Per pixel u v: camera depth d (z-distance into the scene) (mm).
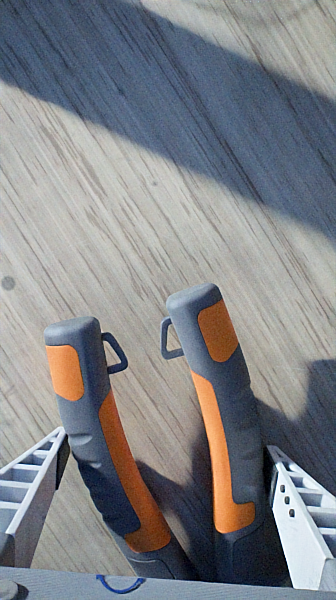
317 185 193
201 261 195
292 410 199
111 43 189
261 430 200
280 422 200
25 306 196
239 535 179
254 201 193
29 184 192
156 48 189
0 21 188
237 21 188
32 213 193
